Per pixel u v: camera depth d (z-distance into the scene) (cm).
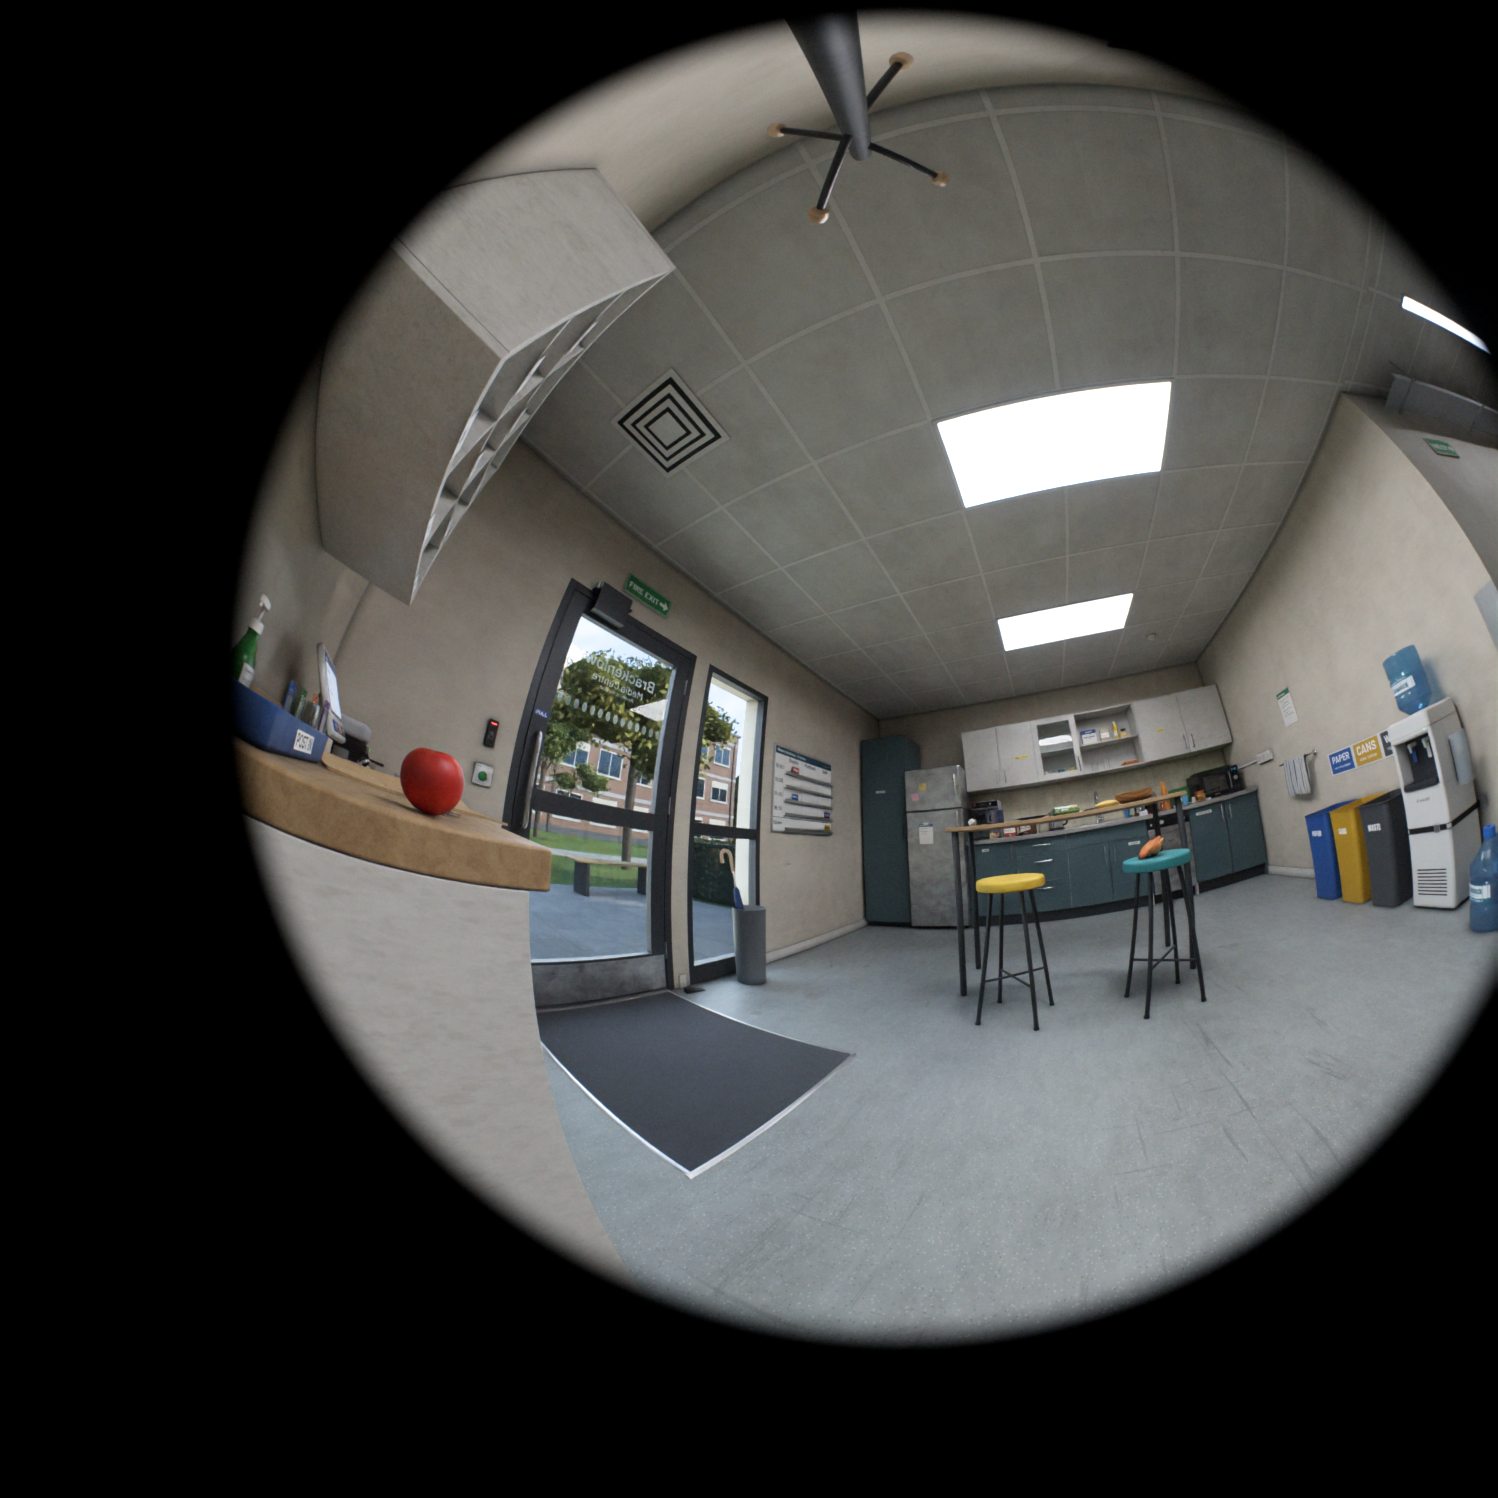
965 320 103.9
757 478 169.9
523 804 108.2
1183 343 95.1
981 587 264.2
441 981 7.7
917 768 458.5
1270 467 140.6
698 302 85.1
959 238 73.3
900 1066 96.3
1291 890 165.0
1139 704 372.9
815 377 124.7
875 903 367.2
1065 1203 23.9
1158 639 339.1
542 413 102.9
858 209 62.7
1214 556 221.0
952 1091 78.1
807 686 363.4
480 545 97.6
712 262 72.0
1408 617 82.2
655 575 205.4
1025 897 320.1
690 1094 62.7
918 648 342.6
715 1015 124.9
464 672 91.0
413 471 19.1
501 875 15.9
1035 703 451.7
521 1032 11.1
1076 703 432.6
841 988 180.3
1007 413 142.2
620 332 85.5
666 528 190.4
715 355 107.6
